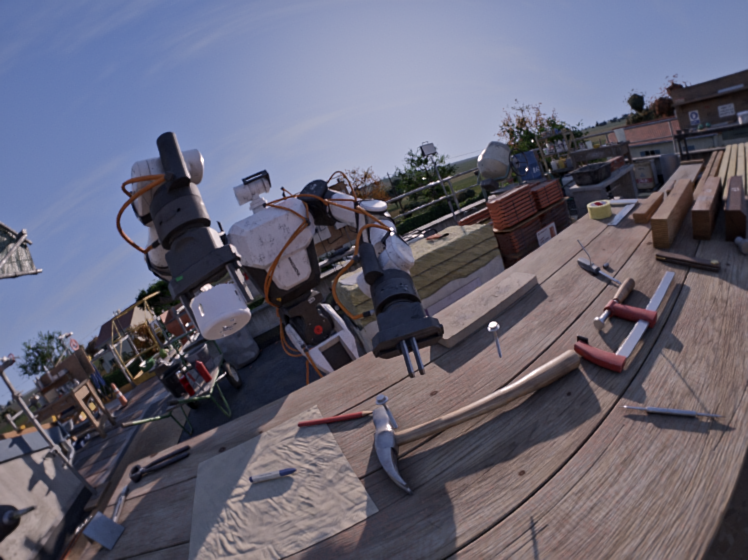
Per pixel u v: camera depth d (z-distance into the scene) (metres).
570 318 0.483
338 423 0.499
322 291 3.975
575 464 0.232
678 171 1.477
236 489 0.387
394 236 0.645
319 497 0.339
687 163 1.528
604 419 0.265
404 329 0.488
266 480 0.398
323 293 3.983
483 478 0.282
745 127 1.406
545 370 0.369
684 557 0.086
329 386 0.637
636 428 0.219
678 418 0.188
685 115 2.131
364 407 0.520
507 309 0.633
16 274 1.479
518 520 0.207
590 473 0.210
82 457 2.179
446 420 0.378
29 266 1.722
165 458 0.510
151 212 0.341
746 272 0.257
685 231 0.483
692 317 0.284
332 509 0.312
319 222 1.032
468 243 2.024
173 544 0.270
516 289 0.648
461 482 0.290
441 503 0.272
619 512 0.152
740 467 0.104
